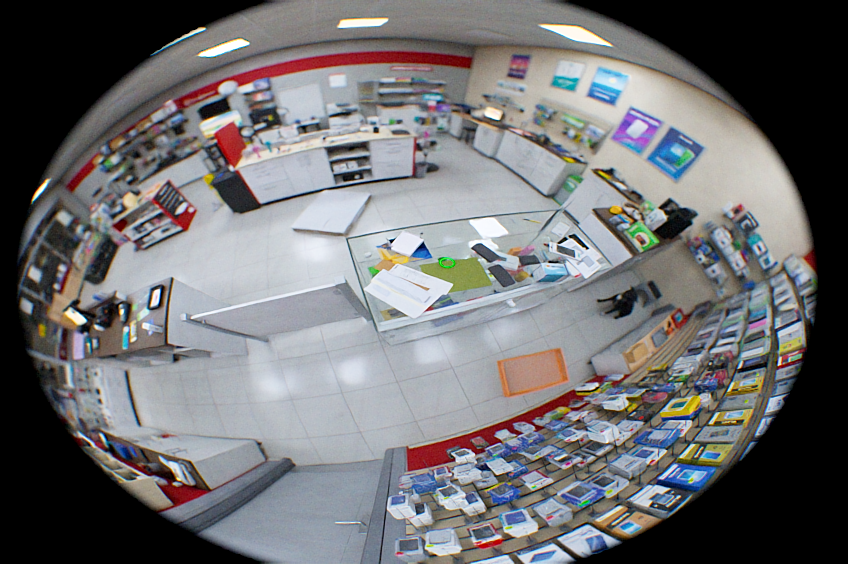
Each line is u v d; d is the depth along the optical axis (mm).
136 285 1861
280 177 2262
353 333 1832
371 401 1534
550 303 2060
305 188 2599
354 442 1320
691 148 757
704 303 1269
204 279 2007
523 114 2677
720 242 898
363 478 893
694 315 1297
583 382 1563
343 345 1772
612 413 779
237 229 2417
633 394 712
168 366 1411
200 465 461
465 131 3938
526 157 2852
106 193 1823
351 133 2241
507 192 2998
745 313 484
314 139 2155
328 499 579
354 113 3164
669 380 643
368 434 1372
